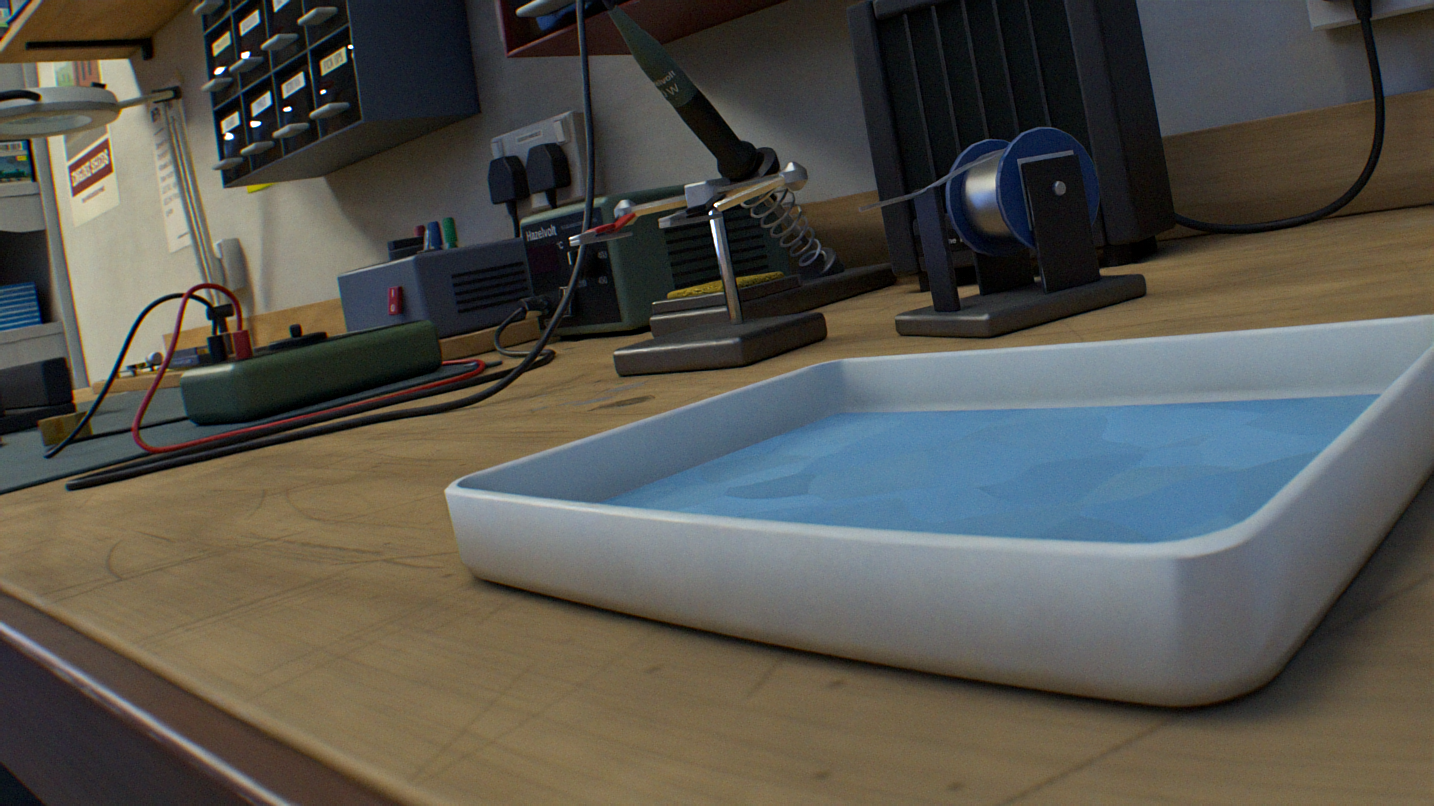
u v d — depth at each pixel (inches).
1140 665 4.40
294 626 7.41
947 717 4.80
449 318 32.21
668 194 30.94
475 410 18.97
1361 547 5.28
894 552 5.14
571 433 14.70
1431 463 6.47
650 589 6.43
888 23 26.86
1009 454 8.43
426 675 6.16
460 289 32.67
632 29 25.41
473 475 8.41
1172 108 29.50
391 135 46.84
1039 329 17.02
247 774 4.89
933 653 5.09
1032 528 6.51
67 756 7.23
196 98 65.84
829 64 35.55
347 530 10.52
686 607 6.23
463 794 4.56
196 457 17.67
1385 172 25.97
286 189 58.83
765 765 4.58
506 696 5.71
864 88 27.12
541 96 43.93
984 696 4.96
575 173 41.46
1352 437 5.36
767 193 29.07
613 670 5.94
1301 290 15.93
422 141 49.51
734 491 8.72
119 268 80.42
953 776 4.26
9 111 38.39
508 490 8.62
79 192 85.05
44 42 63.77
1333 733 4.00
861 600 5.32
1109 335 15.16
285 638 7.14
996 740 4.51
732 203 19.13
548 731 5.19
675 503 8.62
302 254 58.57
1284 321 13.60
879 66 26.88
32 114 39.17
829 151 36.01
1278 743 4.02
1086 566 4.49
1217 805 3.69
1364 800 3.50
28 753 8.24
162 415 28.76
